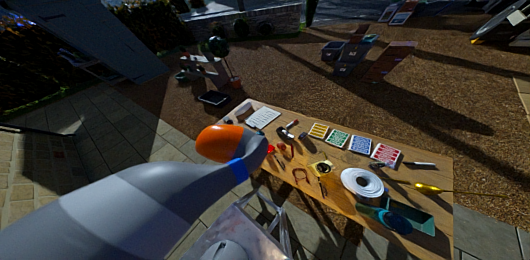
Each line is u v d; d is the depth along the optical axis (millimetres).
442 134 1352
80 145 2114
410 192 529
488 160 1133
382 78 2113
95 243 76
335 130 767
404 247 433
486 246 822
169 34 4984
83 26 2336
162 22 4637
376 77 1943
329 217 1034
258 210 1137
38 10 1969
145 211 97
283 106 2016
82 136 2273
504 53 2080
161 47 5074
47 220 77
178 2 11174
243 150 225
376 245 895
